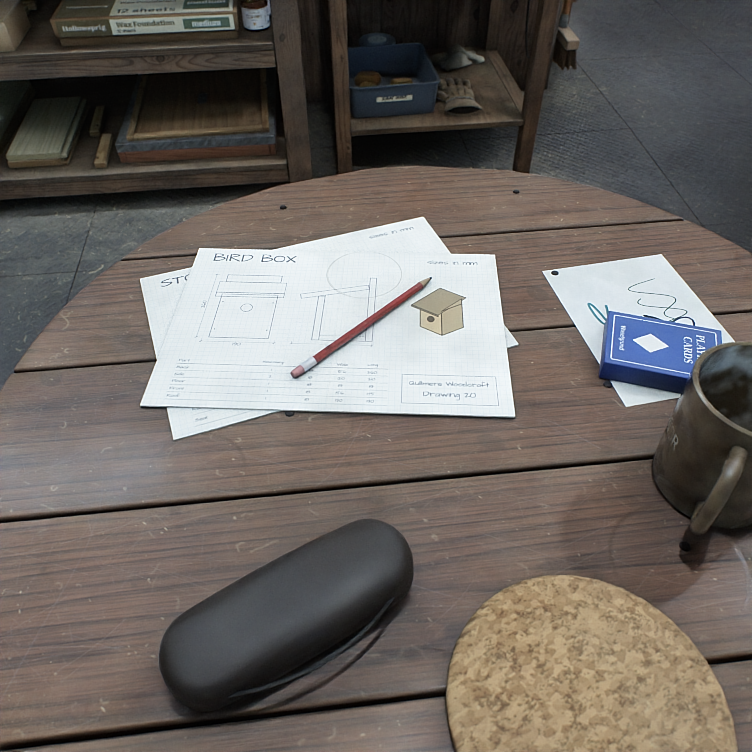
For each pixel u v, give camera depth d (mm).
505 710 370
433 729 375
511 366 567
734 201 2077
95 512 476
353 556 404
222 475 493
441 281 641
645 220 714
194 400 539
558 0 1810
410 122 2045
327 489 488
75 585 435
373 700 388
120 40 1749
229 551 451
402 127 2024
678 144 2324
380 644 407
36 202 2101
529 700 373
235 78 2253
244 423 526
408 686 390
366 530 419
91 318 612
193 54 1755
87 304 626
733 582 433
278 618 377
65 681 394
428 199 745
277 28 1726
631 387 549
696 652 391
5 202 2102
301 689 390
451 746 369
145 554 449
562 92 2611
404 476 491
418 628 414
